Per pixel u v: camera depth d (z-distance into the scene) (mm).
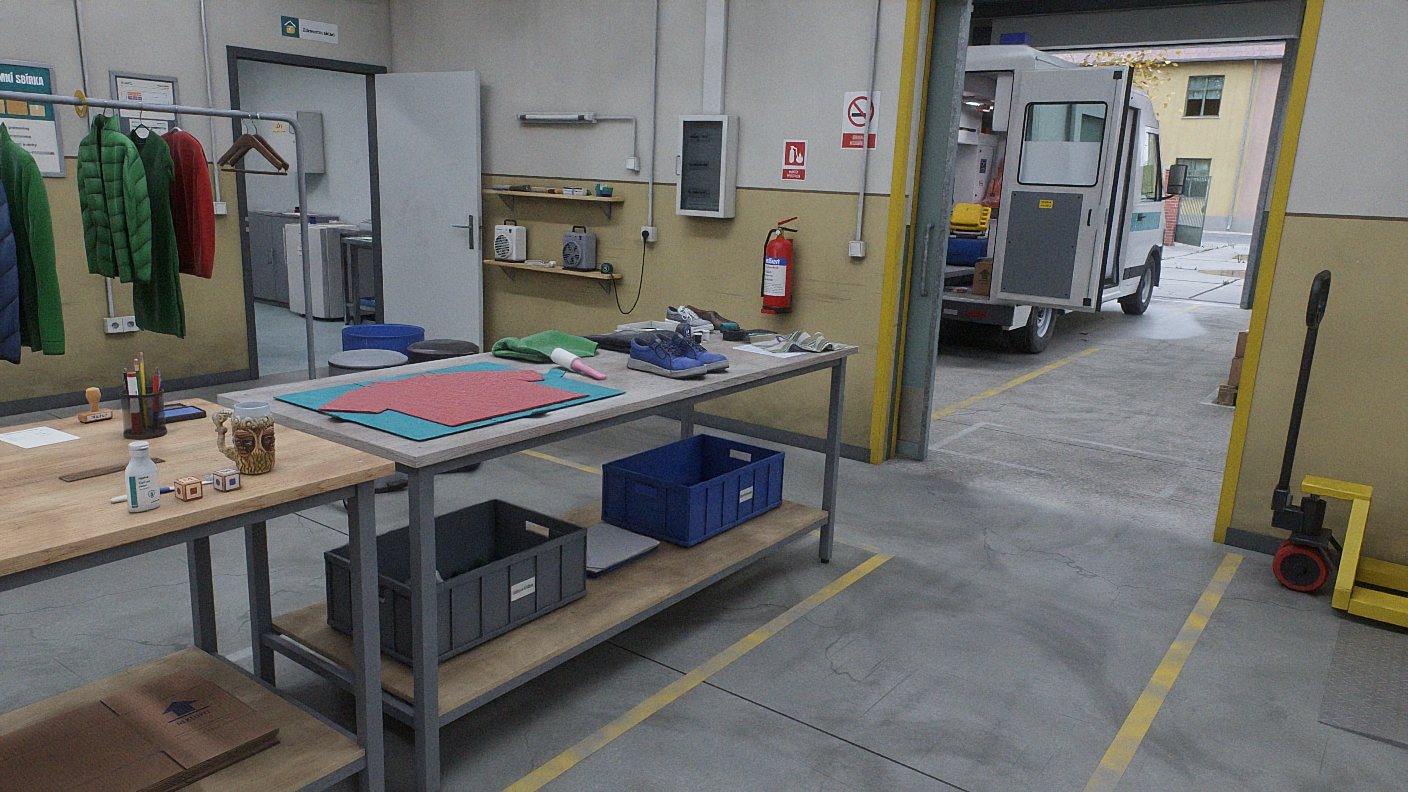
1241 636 3337
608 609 2835
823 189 5068
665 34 5504
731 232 5453
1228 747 2669
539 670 2546
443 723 2303
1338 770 2590
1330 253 3814
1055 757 2583
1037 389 7219
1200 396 7207
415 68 6803
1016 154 7656
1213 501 4775
